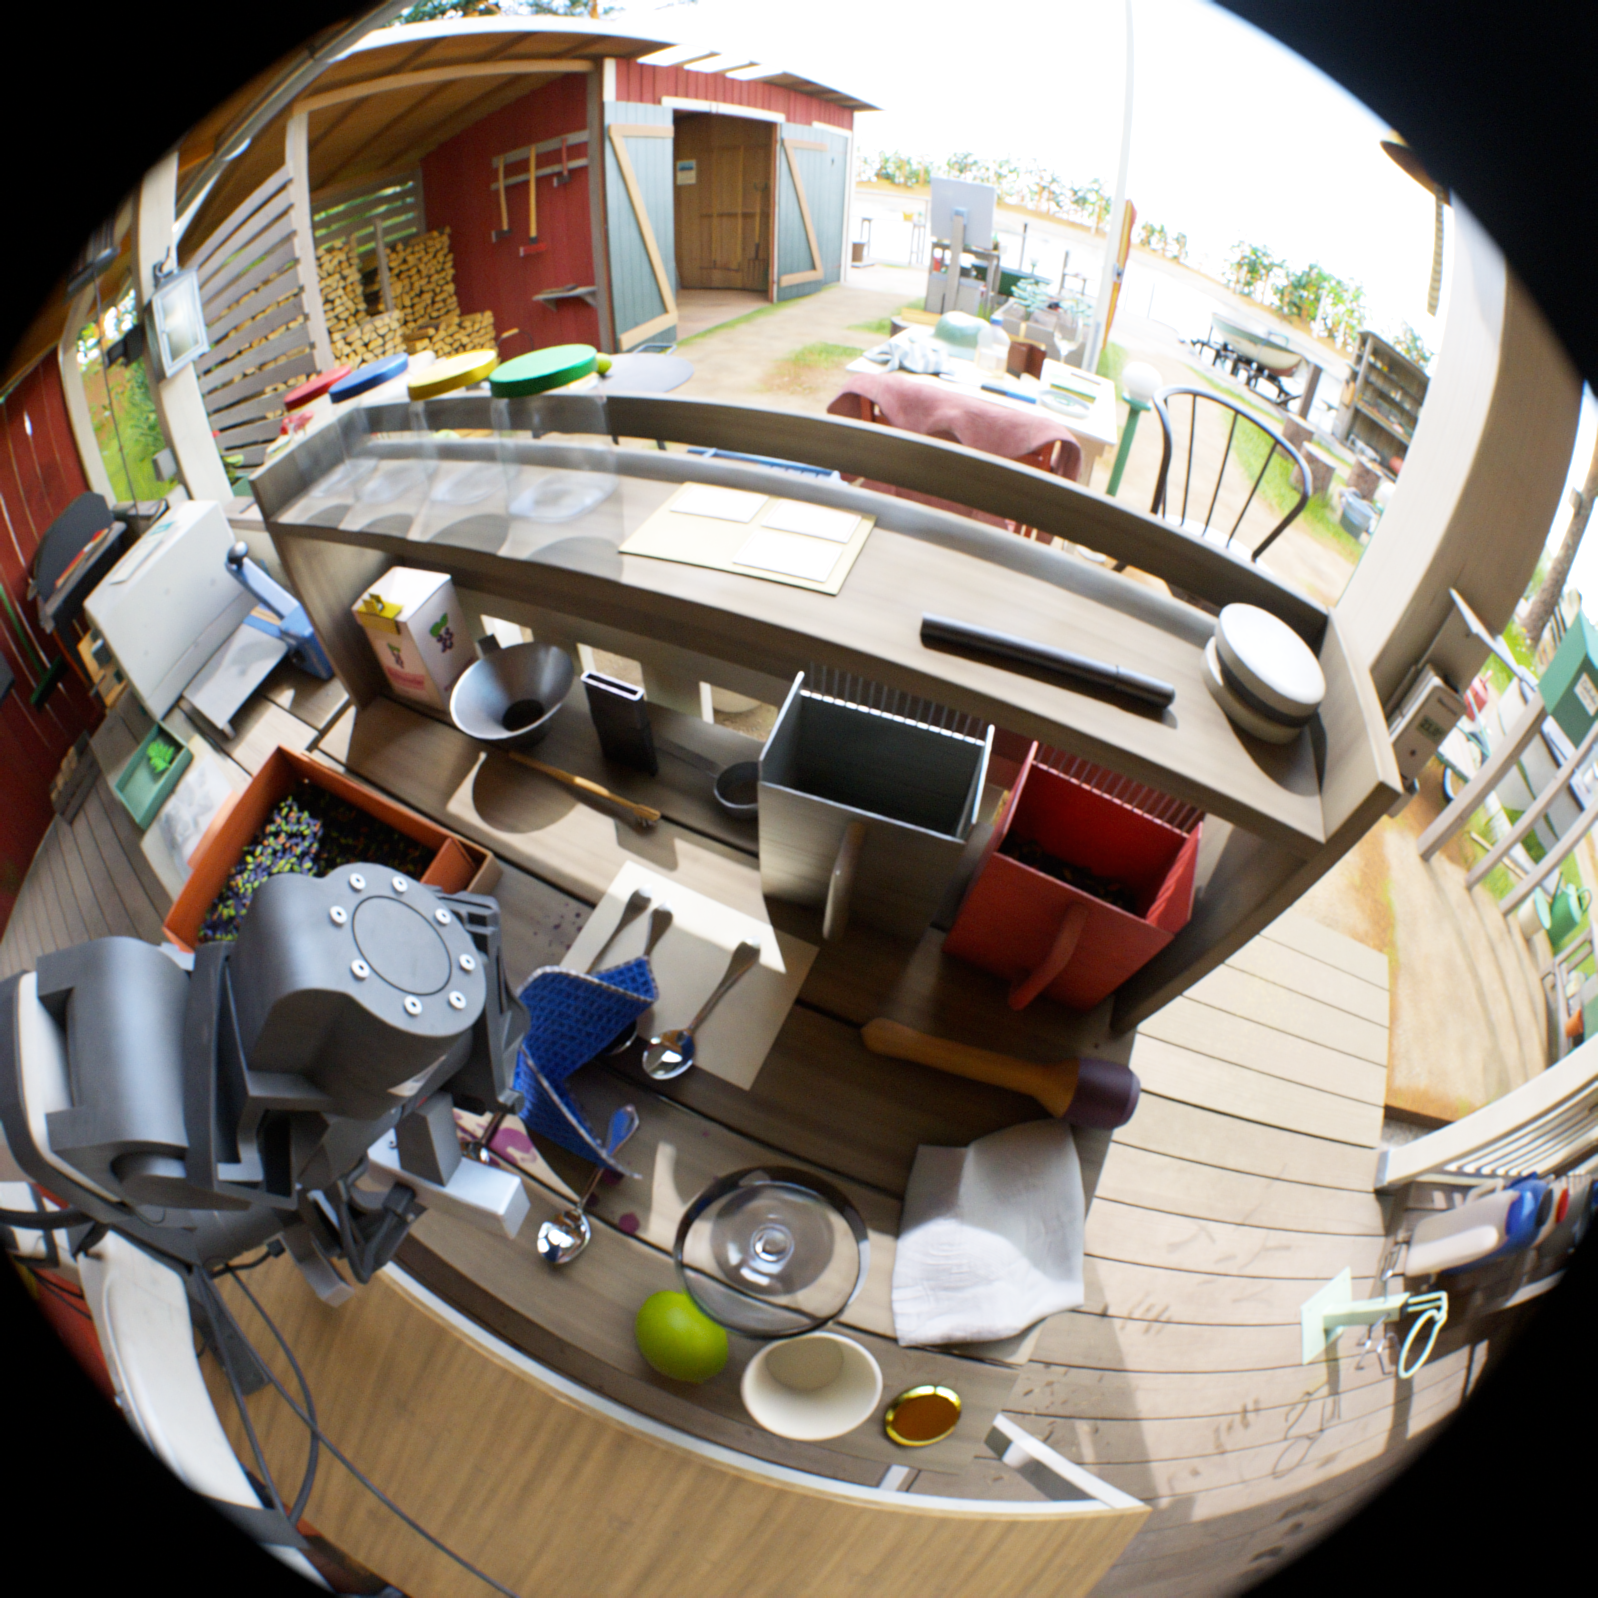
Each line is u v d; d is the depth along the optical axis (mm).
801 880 499
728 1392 312
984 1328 323
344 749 623
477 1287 869
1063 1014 482
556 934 514
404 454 456
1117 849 448
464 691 590
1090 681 283
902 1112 441
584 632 631
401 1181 232
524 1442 242
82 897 1199
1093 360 3529
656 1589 158
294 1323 253
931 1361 326
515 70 1120
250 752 621
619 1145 418
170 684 650
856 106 3517
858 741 483
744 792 595
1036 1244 368
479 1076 245
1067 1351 813
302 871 505
